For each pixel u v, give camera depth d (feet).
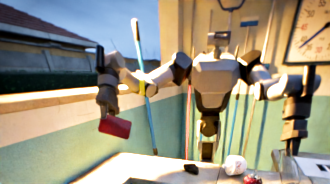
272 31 6.106
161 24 6.479
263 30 6.166
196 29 6.743
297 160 3.604
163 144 6.819
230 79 3.329
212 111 3.905
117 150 4.124
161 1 6.157
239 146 8.367
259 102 7.246
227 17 6.299
